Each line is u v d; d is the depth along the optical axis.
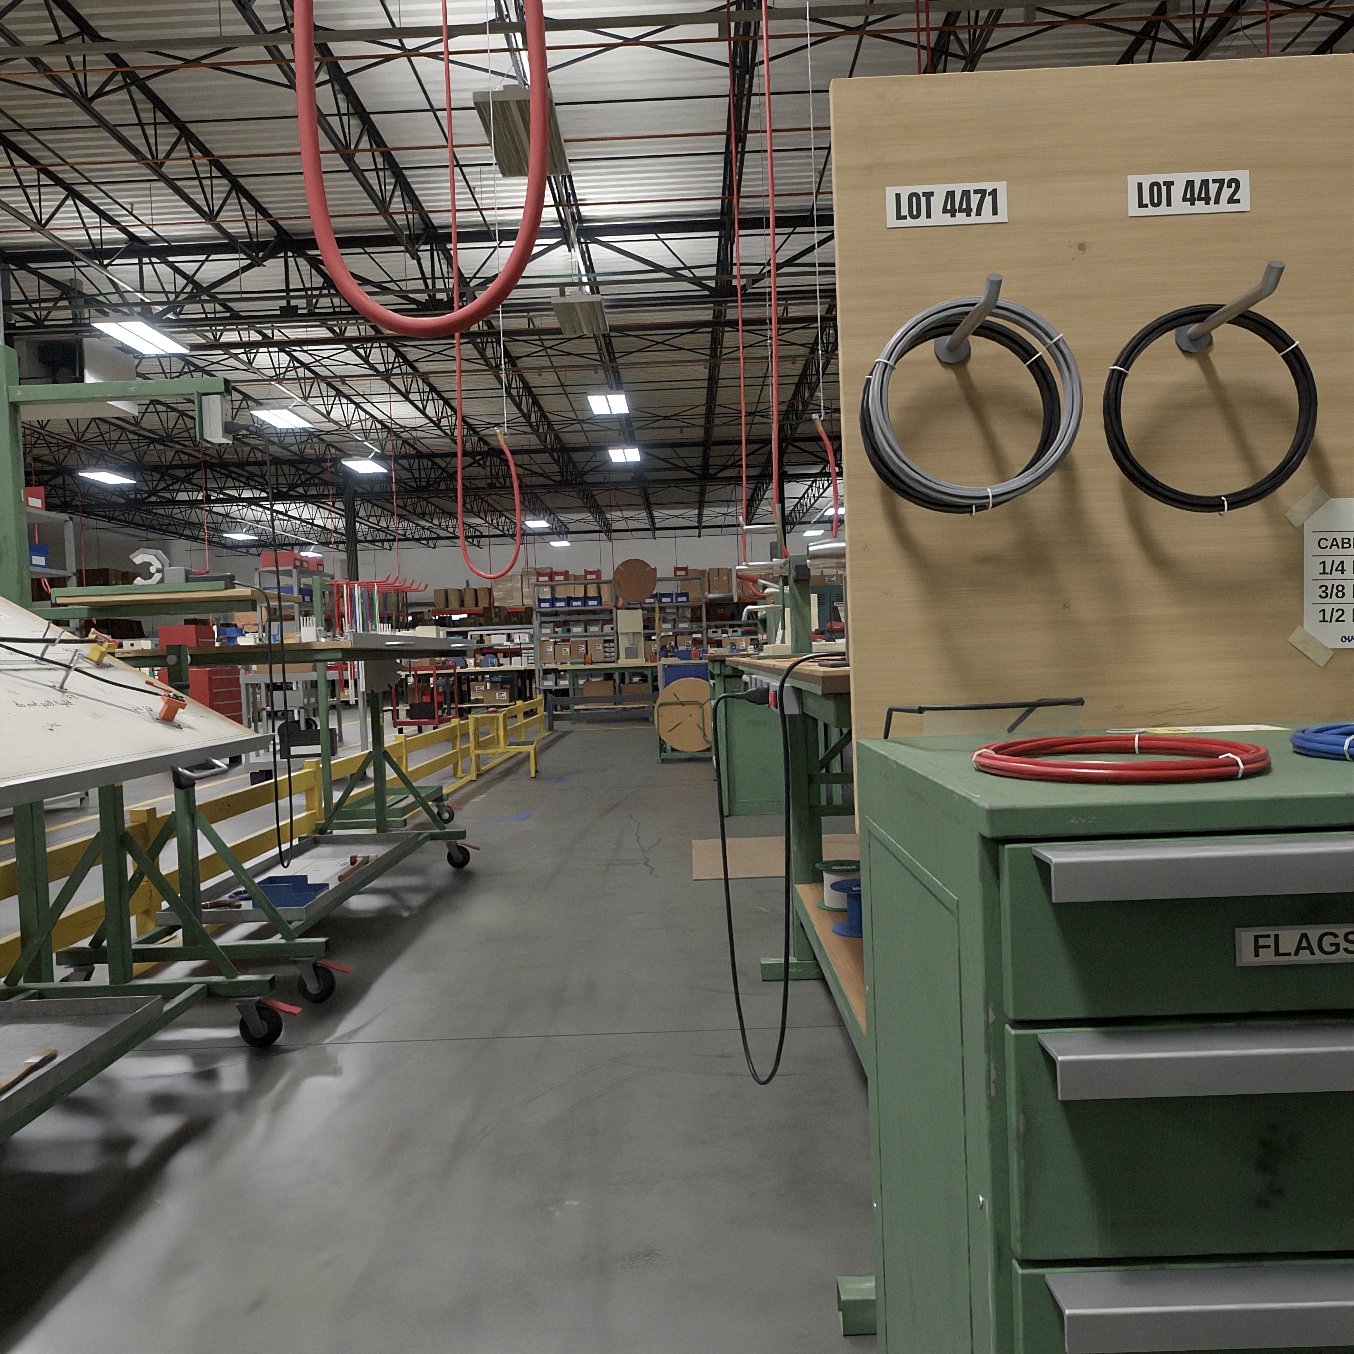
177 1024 2.595
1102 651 1.027
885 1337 0.986
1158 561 1.024
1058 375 1.019
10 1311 1.443
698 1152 1.821
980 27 7.403
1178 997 0.581
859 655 1.030
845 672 1.119
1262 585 1.023
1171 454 1.020
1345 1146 0.582
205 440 2.513
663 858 4.448
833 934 2.245
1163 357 1.017
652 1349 1.310
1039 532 1.024
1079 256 1.016
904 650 1.030
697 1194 1.680
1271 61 1.007
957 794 0.641
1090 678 1.028
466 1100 2.076
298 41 0.961
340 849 4.049
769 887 3.825
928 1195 0.773
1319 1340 0.552
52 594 2.382
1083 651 1.027
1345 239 1.012
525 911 3.612
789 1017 2.469
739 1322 1.356
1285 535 1.021
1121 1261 0.592
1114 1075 0.549
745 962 2.918
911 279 1.018
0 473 2.514
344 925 3.519
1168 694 1.027
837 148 1.016
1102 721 1.029
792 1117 1.942
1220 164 1.011
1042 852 0.563
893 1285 0.938
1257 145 1.010
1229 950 0.580
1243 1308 0.552
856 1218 1.591
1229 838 0.578
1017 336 0.986
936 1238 0.751
